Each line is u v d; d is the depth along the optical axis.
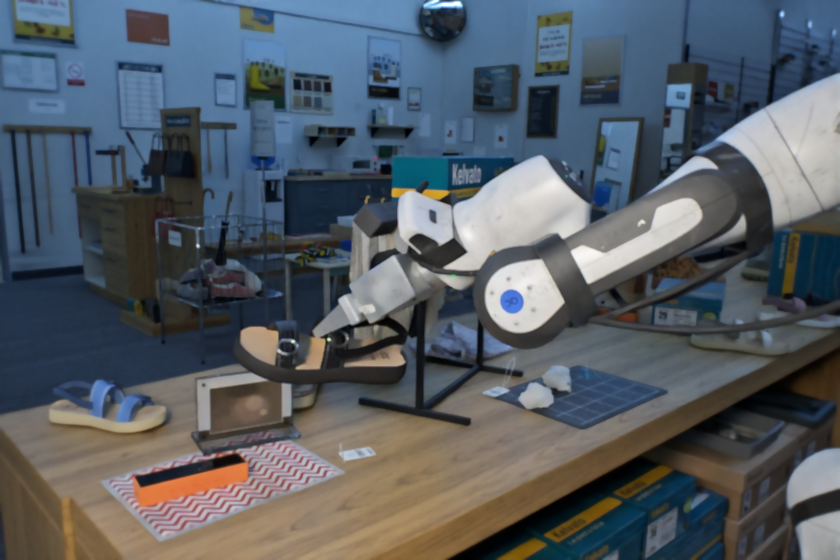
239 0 7.362
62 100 6.392
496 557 1.187
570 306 0.639
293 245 5.954
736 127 0.644
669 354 1.675
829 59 9.613
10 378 3.785
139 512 0.913
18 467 1.114
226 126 7.462
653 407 1.328
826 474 0.634
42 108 6.291
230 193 4.847
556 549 1.212
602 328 1.907
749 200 0.601
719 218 0.600
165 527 0.879
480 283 0.679
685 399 1.374
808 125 0.593
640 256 0.621
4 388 3.633
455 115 9.435
